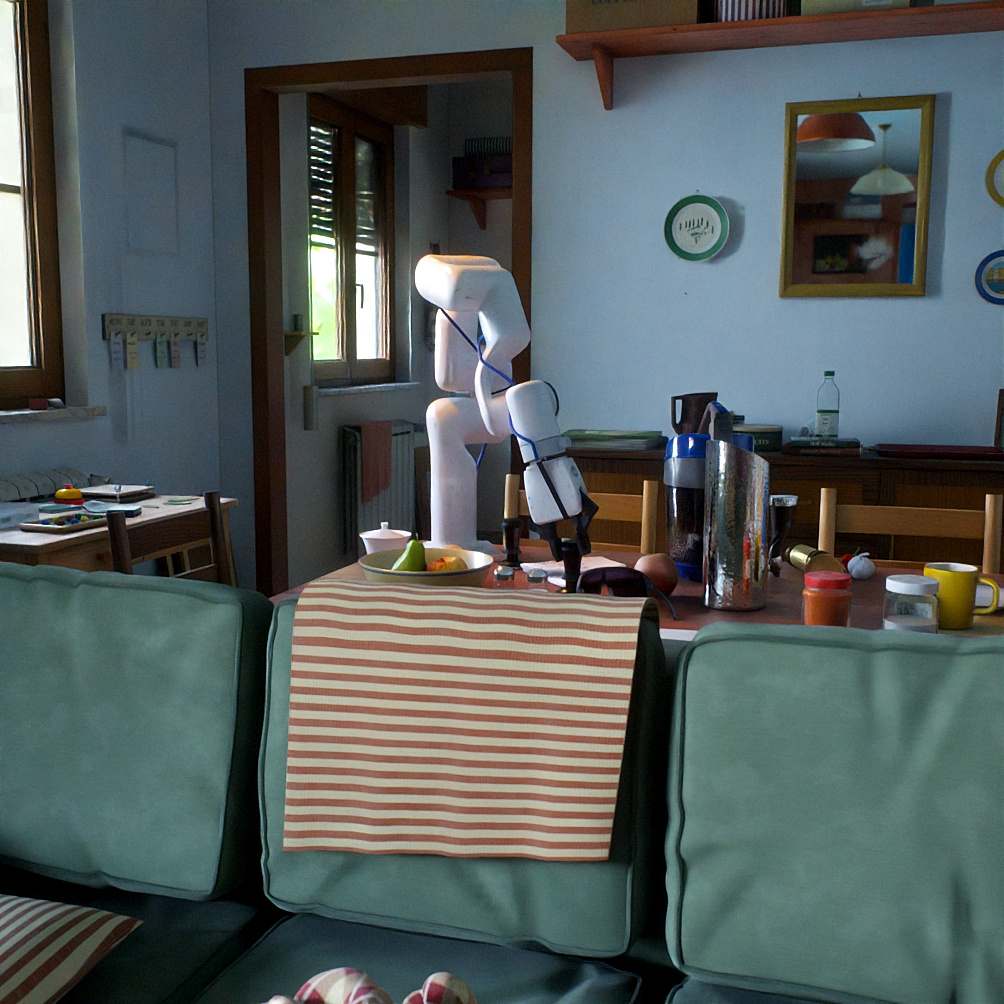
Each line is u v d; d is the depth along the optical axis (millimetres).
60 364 3923
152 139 4196
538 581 1863
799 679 1303
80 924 1375
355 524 5746
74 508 3353
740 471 1939
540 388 2051
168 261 4323
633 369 4156
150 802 1537
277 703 1491
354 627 1445
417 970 1428
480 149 6654
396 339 6561
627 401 4178
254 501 4687
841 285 3892
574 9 3798
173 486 4422
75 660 1580
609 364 4181
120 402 4092
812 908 1289
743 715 1316
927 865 1245
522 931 1391
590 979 1423
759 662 1319
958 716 1248
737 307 4019
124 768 1554
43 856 1579
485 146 6641
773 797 1304
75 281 3886
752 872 1312
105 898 1613
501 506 7133
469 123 6890
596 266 4150
